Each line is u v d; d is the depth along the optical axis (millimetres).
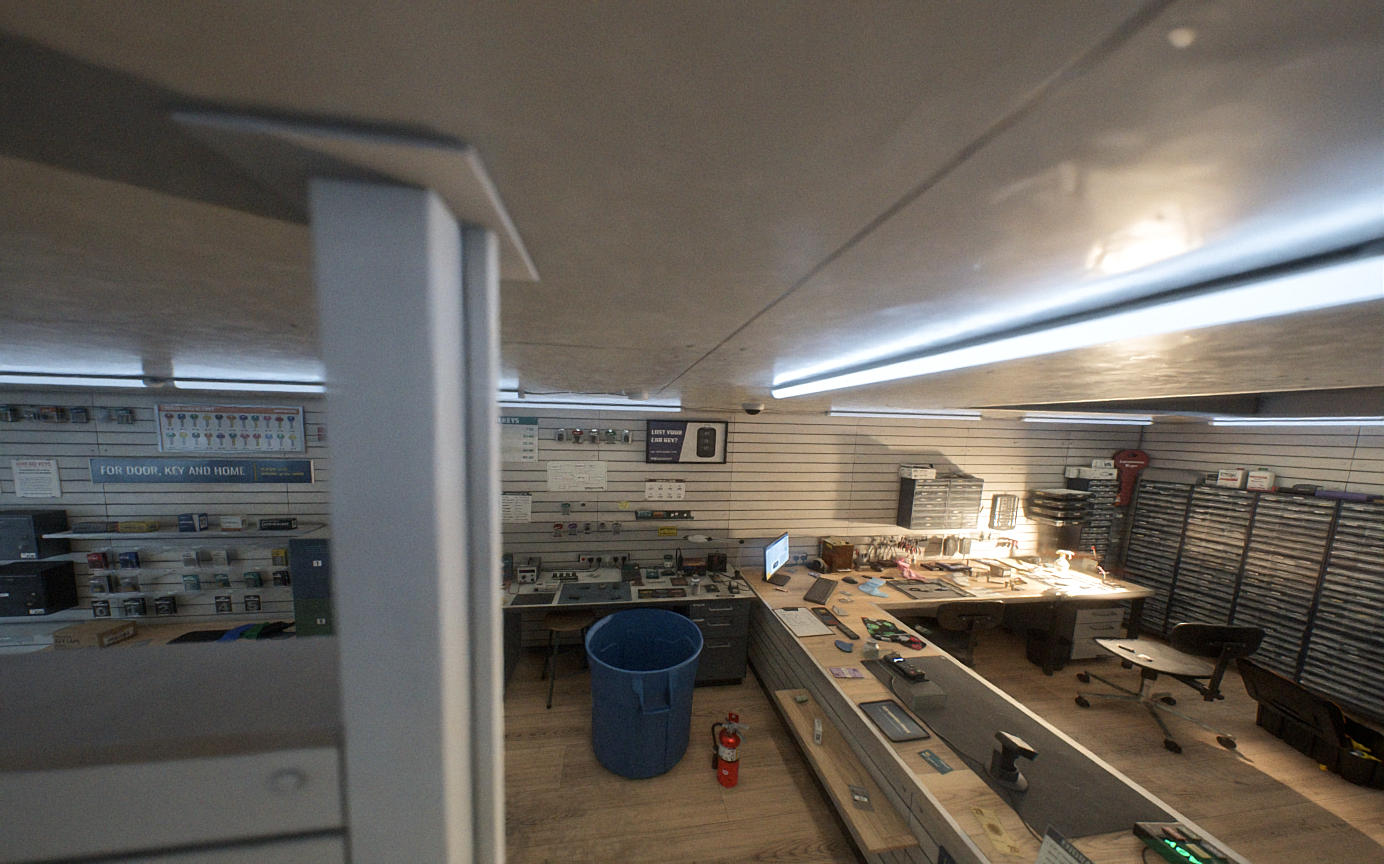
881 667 1758
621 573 2688
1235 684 2656
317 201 198
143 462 2364
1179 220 228
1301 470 2605
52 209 244
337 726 228
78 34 131
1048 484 3323
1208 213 221
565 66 139
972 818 1079
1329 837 1644
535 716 2224
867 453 3049
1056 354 613
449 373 232
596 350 665
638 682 1724
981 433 3172
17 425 2261
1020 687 2574
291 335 599
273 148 178
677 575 2651
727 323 475
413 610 228
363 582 222
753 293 367
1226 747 2111
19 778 209
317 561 2152
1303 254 267
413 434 217
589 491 2787
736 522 2962
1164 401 2163
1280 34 122
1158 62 132
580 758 1951
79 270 347
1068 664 2845
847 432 3004
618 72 141
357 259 203
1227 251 265
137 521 2311
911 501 3002
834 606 2293
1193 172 187
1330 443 2502
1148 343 528
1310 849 1594
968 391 1181
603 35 127
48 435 2288
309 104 158
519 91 150
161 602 2417
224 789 225
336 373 208
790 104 153
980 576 2912
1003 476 3250
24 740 212
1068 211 222
